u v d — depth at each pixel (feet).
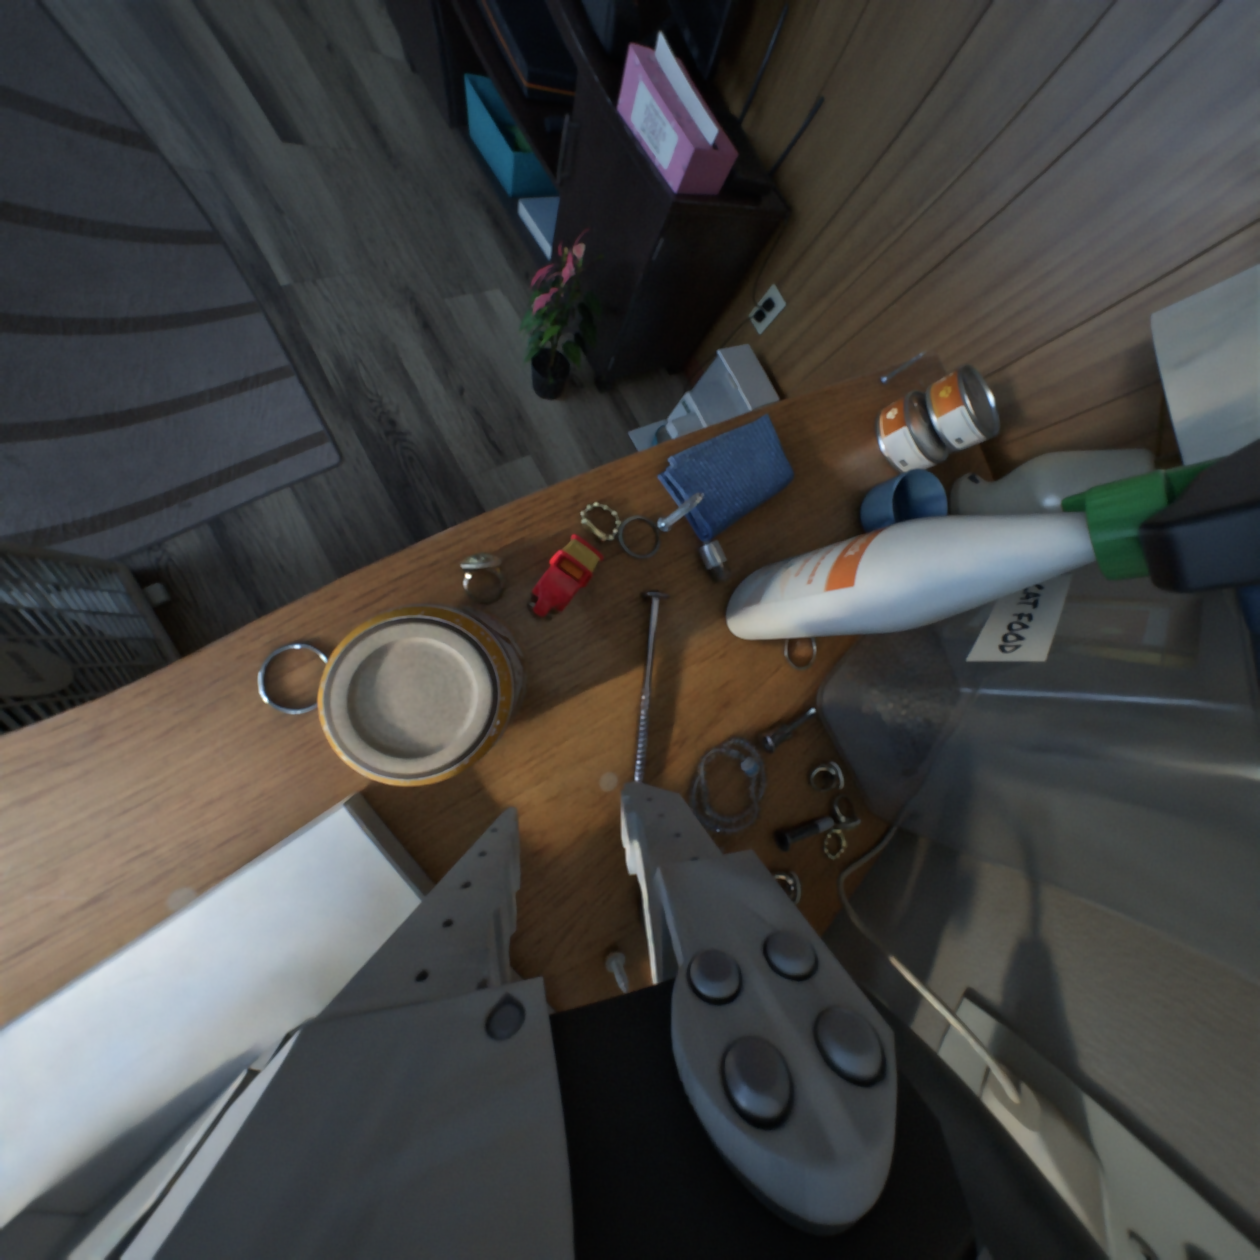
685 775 0.739
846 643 0.980
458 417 3.063
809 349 2.895
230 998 0.374
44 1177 0.327
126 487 2.038
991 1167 0.226
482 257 3.288
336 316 2.701
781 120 2.083
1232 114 1.208
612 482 0.745
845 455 1.079
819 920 0.846
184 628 2.124
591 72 1.713
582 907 0.625
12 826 0.359
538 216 3.158
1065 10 1.317
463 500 3.018
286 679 0.489
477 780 0.584
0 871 0.354
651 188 1.899
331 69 2.848
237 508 2.317
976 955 0.654
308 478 2.545
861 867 0.924
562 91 2.513
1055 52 1.349
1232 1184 0.409
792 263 2.599
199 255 2.310
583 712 0.670
